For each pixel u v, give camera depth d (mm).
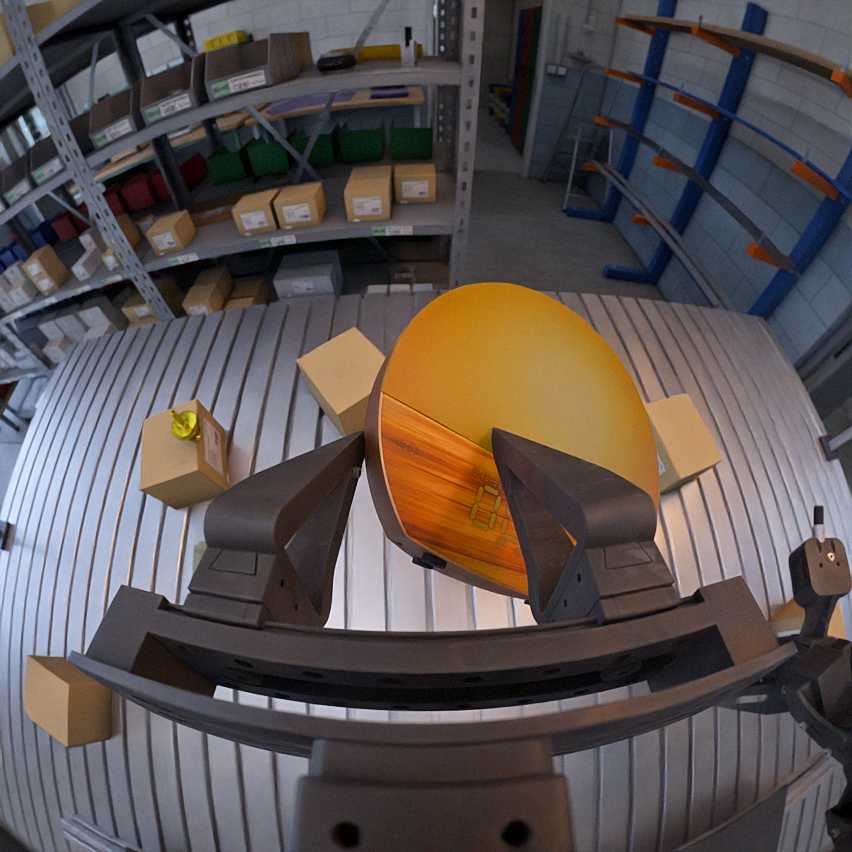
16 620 310
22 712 229
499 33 3543
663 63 1218
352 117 2384
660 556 65
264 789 255
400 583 392
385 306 632
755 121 818
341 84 488
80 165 482
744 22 467
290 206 765
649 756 258
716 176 1243
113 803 194
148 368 573
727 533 396
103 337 629
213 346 587
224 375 566
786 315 1032
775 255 861
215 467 424
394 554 410
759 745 224
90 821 160
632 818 214
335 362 446
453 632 61
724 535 395
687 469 362
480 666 52
